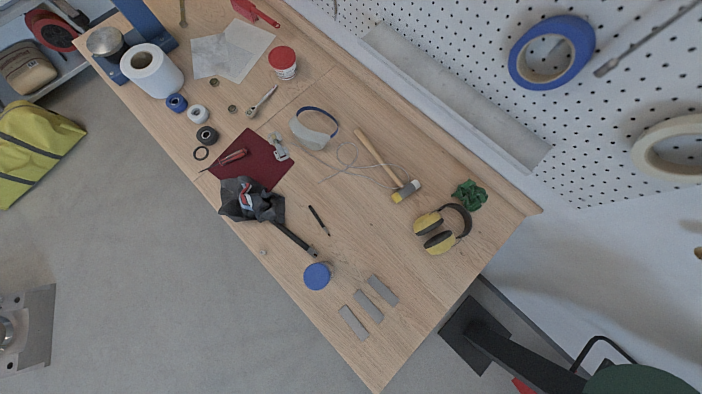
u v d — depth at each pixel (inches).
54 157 68.24
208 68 35.80
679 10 11.06
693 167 14.03
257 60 36.08
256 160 31.73
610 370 23.88
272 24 34.80
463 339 56.68
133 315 59.81
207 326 58.91
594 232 24.45
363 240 28.92
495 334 48.47
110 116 74.87
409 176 30.96
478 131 20.33
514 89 19.27
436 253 26.04
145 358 57.29
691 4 10.14
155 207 66.99
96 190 68.55
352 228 29.32
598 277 28.67
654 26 11.91
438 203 29.98
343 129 32.87
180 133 33.07
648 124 14.72
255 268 62.33
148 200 67.55
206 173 31.47
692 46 11.50
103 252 63.96
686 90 12.62
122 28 38.12
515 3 15.31
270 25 37.85
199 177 31.35
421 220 26.64
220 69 35.72
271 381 55.69
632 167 17.02
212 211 66.46
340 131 32.80
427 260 28.21
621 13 12.39
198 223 65.64
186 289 61.23
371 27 25.91
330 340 26.17
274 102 34.15
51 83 71.77
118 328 59.08
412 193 30.36
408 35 23.11
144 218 66.22
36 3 59.58
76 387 55.94
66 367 57.04
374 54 23.14
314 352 57.11
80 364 57.16
